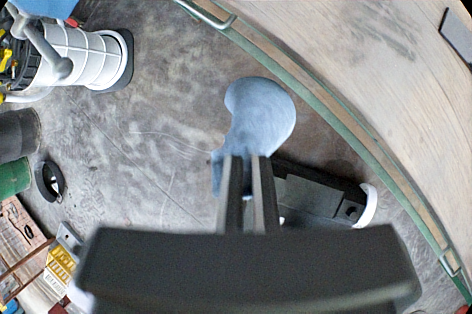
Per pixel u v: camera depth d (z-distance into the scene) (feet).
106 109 3.819
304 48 0.591
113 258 0.184
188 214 4.034
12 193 4.128
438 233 2.768
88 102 3.852
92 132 3.986
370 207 2.836
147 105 3.673
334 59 0.584
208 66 3.369
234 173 0.354
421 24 0.490
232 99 0.722
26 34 0.503
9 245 6.221
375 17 0.523
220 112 3.514
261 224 0.261
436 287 3.607
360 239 0.189
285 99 0.971
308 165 3.489
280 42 0.637
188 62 3.398
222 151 0.439
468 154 0.551
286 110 0.835
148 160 3.909
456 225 0.617
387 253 0.172
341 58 0.579
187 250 0.194
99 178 4.206
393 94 0.573
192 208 3.989
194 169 3.805
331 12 0.548
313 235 0.199
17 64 1.573
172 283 0.168
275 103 0.751
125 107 3.747
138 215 4.239
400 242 0.184
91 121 3.939
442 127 0.558
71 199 4.526
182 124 3.655
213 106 3.508
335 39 0.568
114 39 3.267
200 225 4.049
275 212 0.279
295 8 0.564
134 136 3.847
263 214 0.275
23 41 1.570
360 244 0.185
